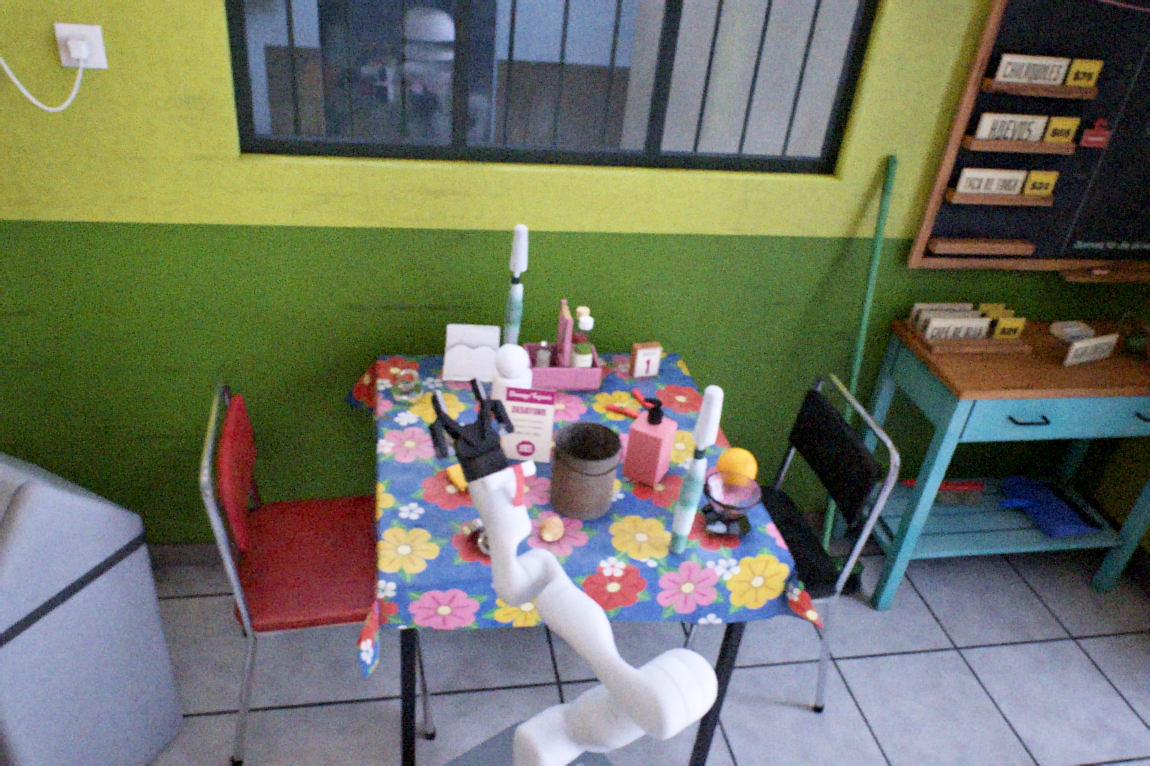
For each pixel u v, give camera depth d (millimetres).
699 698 1138
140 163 1942
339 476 2494
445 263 2203
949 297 2548
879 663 2506
